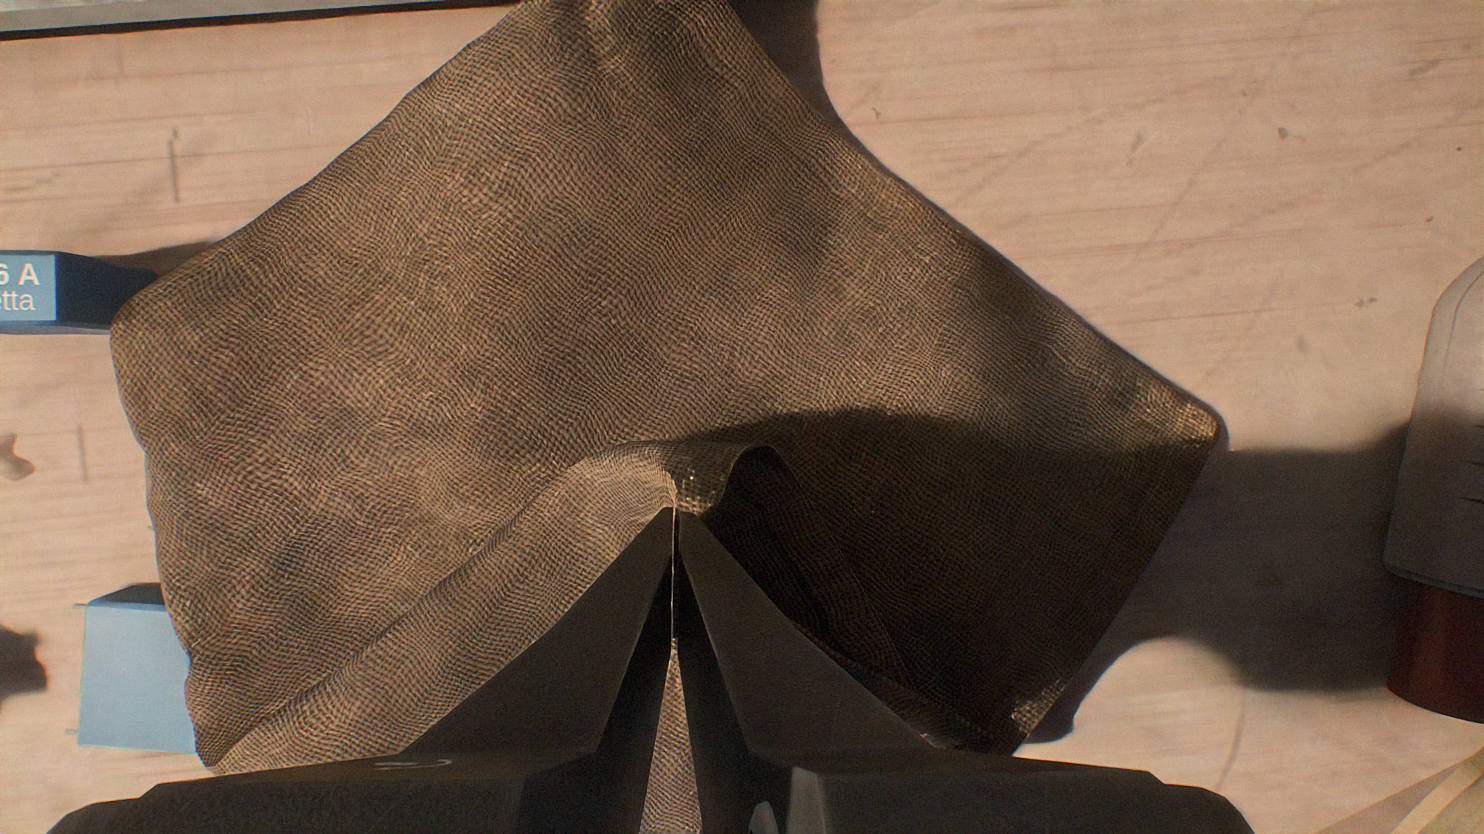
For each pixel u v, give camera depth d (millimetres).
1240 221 174
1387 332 176
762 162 161
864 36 170
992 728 165
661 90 151
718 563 105
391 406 145
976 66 171
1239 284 175
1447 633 162
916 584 157
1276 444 176
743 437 156
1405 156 175
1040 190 172
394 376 145
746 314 159
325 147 166
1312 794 179
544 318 147
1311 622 178
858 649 156
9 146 164
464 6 167
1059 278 173
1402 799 180
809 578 156
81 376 166
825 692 78
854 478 158
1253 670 177
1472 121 176
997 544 158
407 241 148
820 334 160
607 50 146
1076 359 169
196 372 143
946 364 163
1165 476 169
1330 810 179
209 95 165
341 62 166
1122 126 173
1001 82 171
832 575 156
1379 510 178
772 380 158
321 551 154
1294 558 177
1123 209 173
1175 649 177
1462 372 157
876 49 170
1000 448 161
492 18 167
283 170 166
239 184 166
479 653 150
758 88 160
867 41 170
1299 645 178
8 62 163
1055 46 172
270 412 146
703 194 155
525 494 154
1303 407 176
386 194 149
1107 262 174
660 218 152
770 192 161
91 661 155
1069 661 164
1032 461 162
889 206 168
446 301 146
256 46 165
